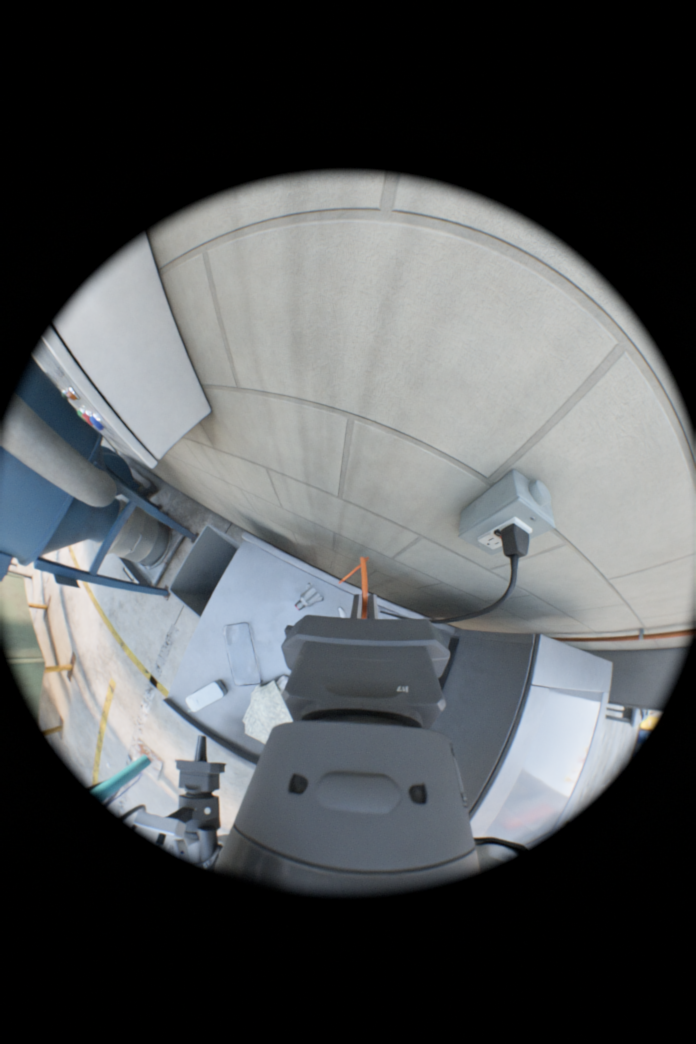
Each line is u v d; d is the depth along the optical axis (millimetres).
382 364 140
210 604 415
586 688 148
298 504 519
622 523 99
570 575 229
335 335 127
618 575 143
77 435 290
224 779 582
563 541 189
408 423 188
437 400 150
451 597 662
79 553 985
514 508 155
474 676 289
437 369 123
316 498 443
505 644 262
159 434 204
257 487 538
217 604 419
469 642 362
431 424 176
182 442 472
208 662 356
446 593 644
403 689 69
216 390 235
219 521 1387
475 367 105
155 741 572
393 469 263
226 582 445
